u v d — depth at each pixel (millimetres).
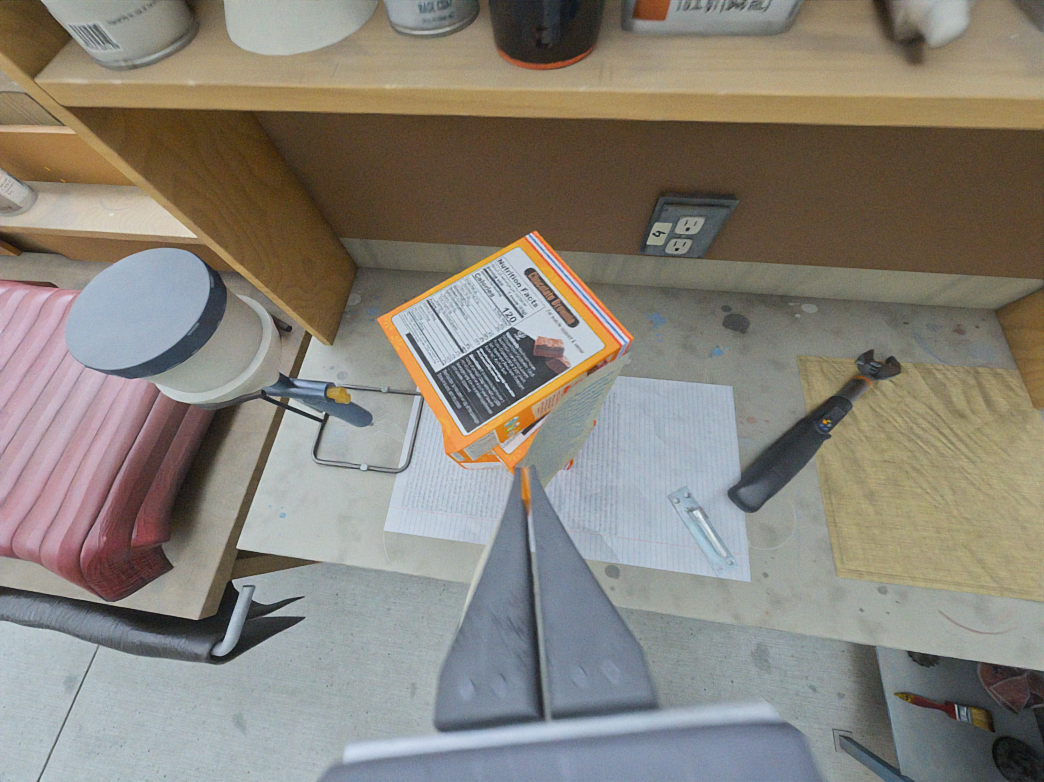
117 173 569
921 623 458
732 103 218
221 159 407
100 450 487
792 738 76
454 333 304
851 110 214
